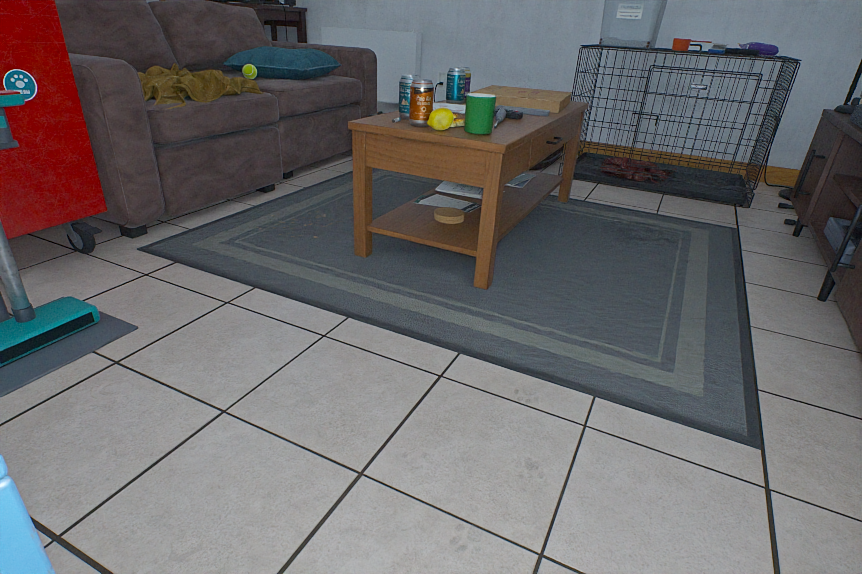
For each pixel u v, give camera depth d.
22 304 1.129
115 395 1.027
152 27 2.145
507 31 3.151
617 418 1.042
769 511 0.857
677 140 2.924
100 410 0.987
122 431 0.941
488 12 3.156
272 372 1.119
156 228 1.812
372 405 1.040
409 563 0.741
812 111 2.645
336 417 1.003
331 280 1.509
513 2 3.071
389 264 1.627
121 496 0.817
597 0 2.875
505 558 0.755
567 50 3.043
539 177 2.248
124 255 1.603
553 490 0.871
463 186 2.020
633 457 0.949
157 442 0.922
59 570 0.706
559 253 1.780
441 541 0.775
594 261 1.733
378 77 3.559
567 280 1.592
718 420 1.046
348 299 1.411
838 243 1.502
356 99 2.759
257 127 2.133
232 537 0.763
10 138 1.119
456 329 1.302
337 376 1.118
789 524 0.834
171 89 1.776
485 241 1.439
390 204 2.165
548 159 2.810
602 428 1.014
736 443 0.996
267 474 0.871
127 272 1.503
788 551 0.790
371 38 3.469
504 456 0.935
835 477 0.930
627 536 0.799
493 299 1.454
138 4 2.141
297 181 2.411
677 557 0.771
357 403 1.043
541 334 1.306
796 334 1.380
